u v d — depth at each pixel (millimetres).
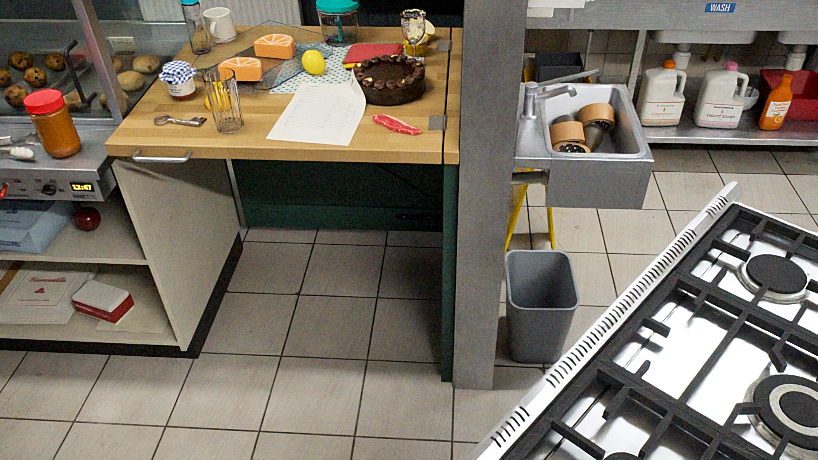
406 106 1729
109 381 2204
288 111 1719
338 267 2614
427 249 2688
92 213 1987
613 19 2599
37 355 2297
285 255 2677
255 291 2520
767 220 1335
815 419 993
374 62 1815
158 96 1799
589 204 1678
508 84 1444
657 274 1212
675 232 2741
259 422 2068
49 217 1969
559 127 1752
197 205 2221
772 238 1345
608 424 1016
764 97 3115
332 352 2280
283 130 1646
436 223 2560
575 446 988
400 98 1720
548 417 987
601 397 1055
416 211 2529
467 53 1405
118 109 1695
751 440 990
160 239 1953
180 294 2107
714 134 2945
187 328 2170
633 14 2581
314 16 3344
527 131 1696
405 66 1799
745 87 2894
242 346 2309
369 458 1963
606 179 1625
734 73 2848
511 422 953
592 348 1065
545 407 986
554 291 2318
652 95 2909
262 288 2532
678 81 3341
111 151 1629
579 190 1652
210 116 1709
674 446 985
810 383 1047
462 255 1776
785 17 2546
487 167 1587
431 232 2771
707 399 1048
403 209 2528
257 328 2373
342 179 2467
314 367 2231
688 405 1040
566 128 1746
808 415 999
